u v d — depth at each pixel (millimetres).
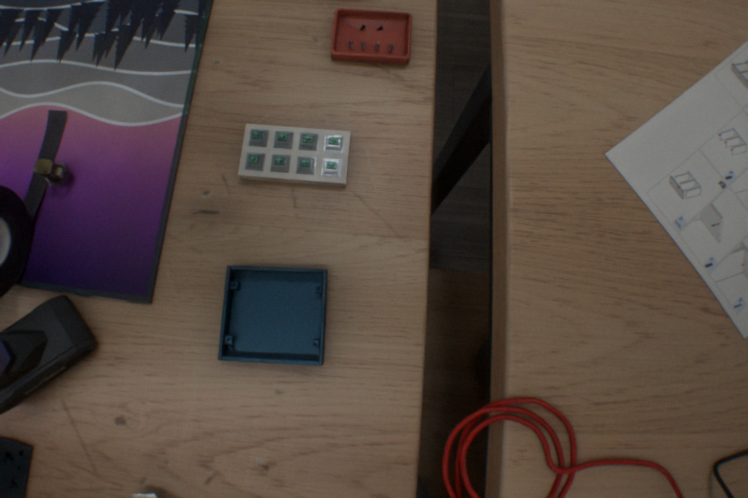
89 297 347
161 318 341
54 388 328
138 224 358
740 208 288
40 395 327
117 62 400
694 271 279
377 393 322
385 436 314
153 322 340
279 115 384
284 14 412
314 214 360
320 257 350
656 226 288
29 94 395
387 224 355
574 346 269
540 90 317
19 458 310
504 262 291
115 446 316
